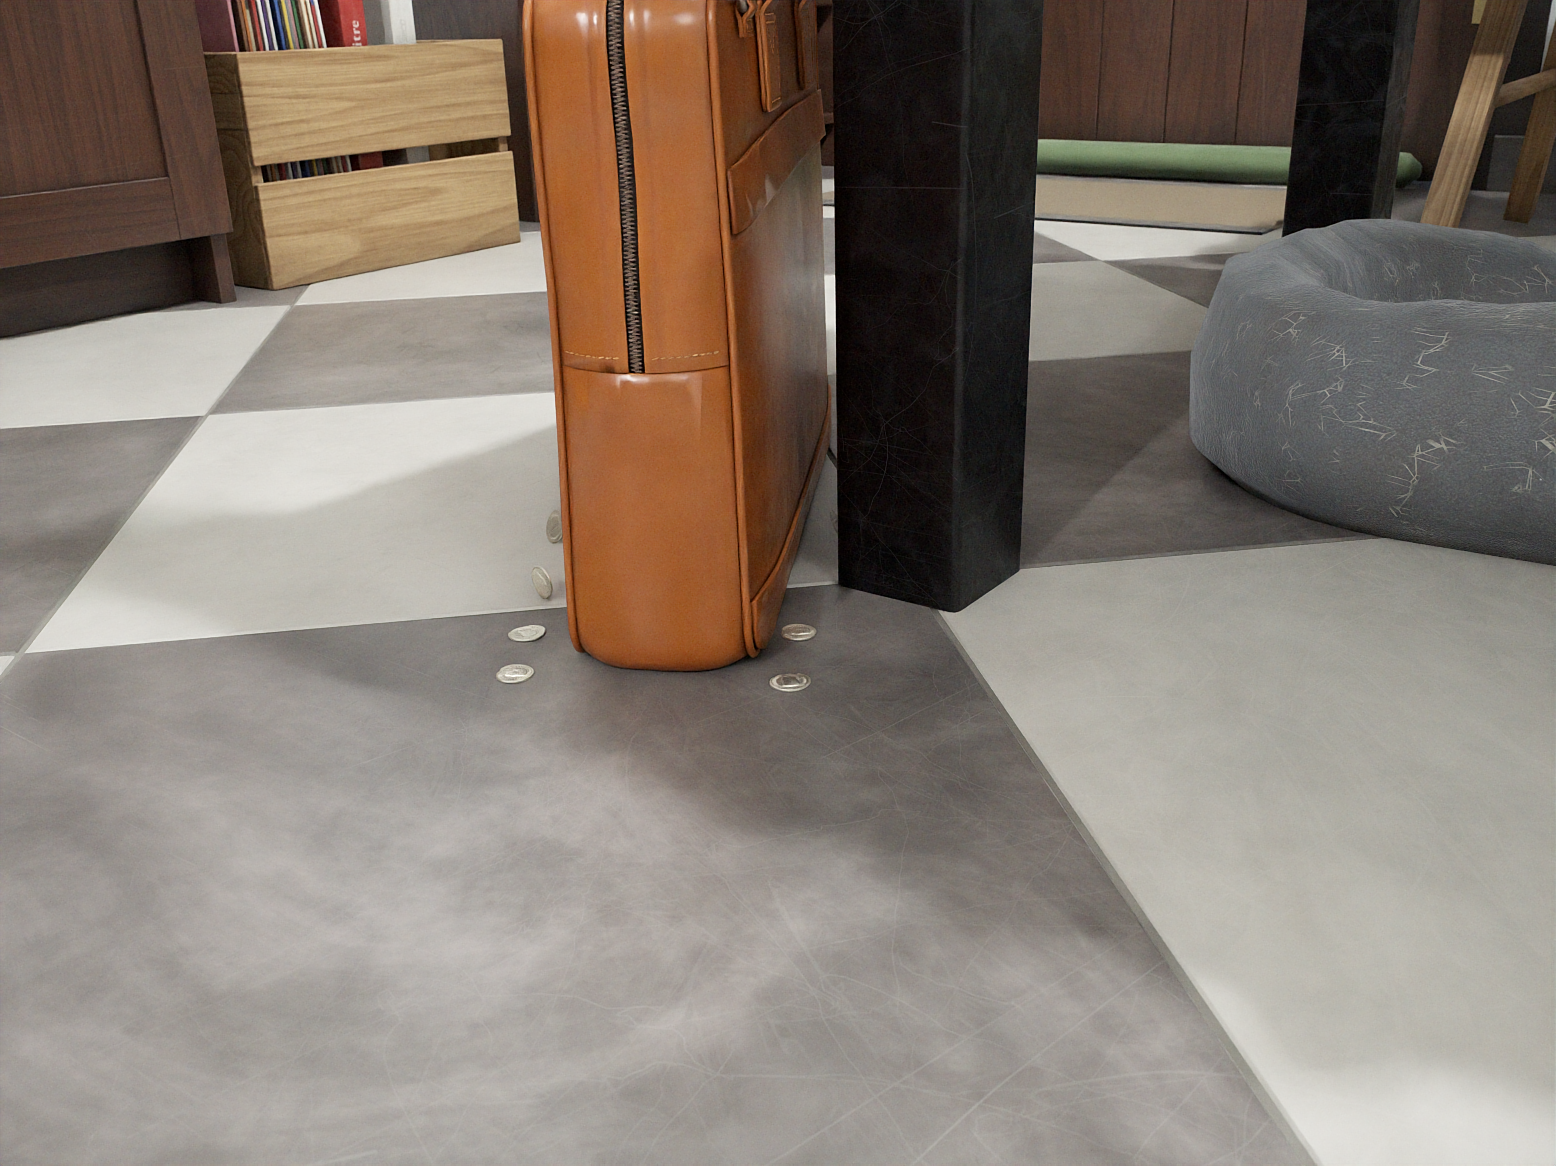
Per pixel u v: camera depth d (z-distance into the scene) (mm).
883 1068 398
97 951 457
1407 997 420
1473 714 580
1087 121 2330
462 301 1458
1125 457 912
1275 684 610
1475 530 722
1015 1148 369
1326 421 741
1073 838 503
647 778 550
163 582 754
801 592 719
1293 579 717
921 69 606
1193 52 2198
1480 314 710
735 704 606
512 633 678
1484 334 694
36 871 501
